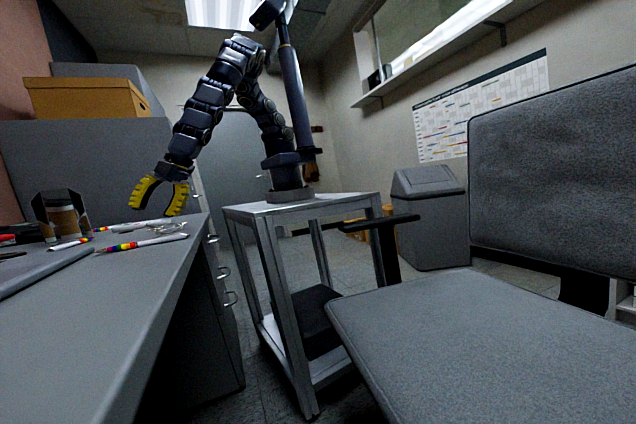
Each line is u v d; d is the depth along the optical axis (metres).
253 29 2.174
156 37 2.106
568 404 0.255
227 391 0.729
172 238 0.419
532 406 0.260
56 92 1.015
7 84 1.022
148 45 2.201
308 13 1.826
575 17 0.965
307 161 0.715
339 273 1.660
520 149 0.485
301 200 0.747
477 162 0.584
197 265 0.675
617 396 0.258
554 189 0.443
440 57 1.488
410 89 1.821
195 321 0.682
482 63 1.330
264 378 0.807
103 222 1.047
